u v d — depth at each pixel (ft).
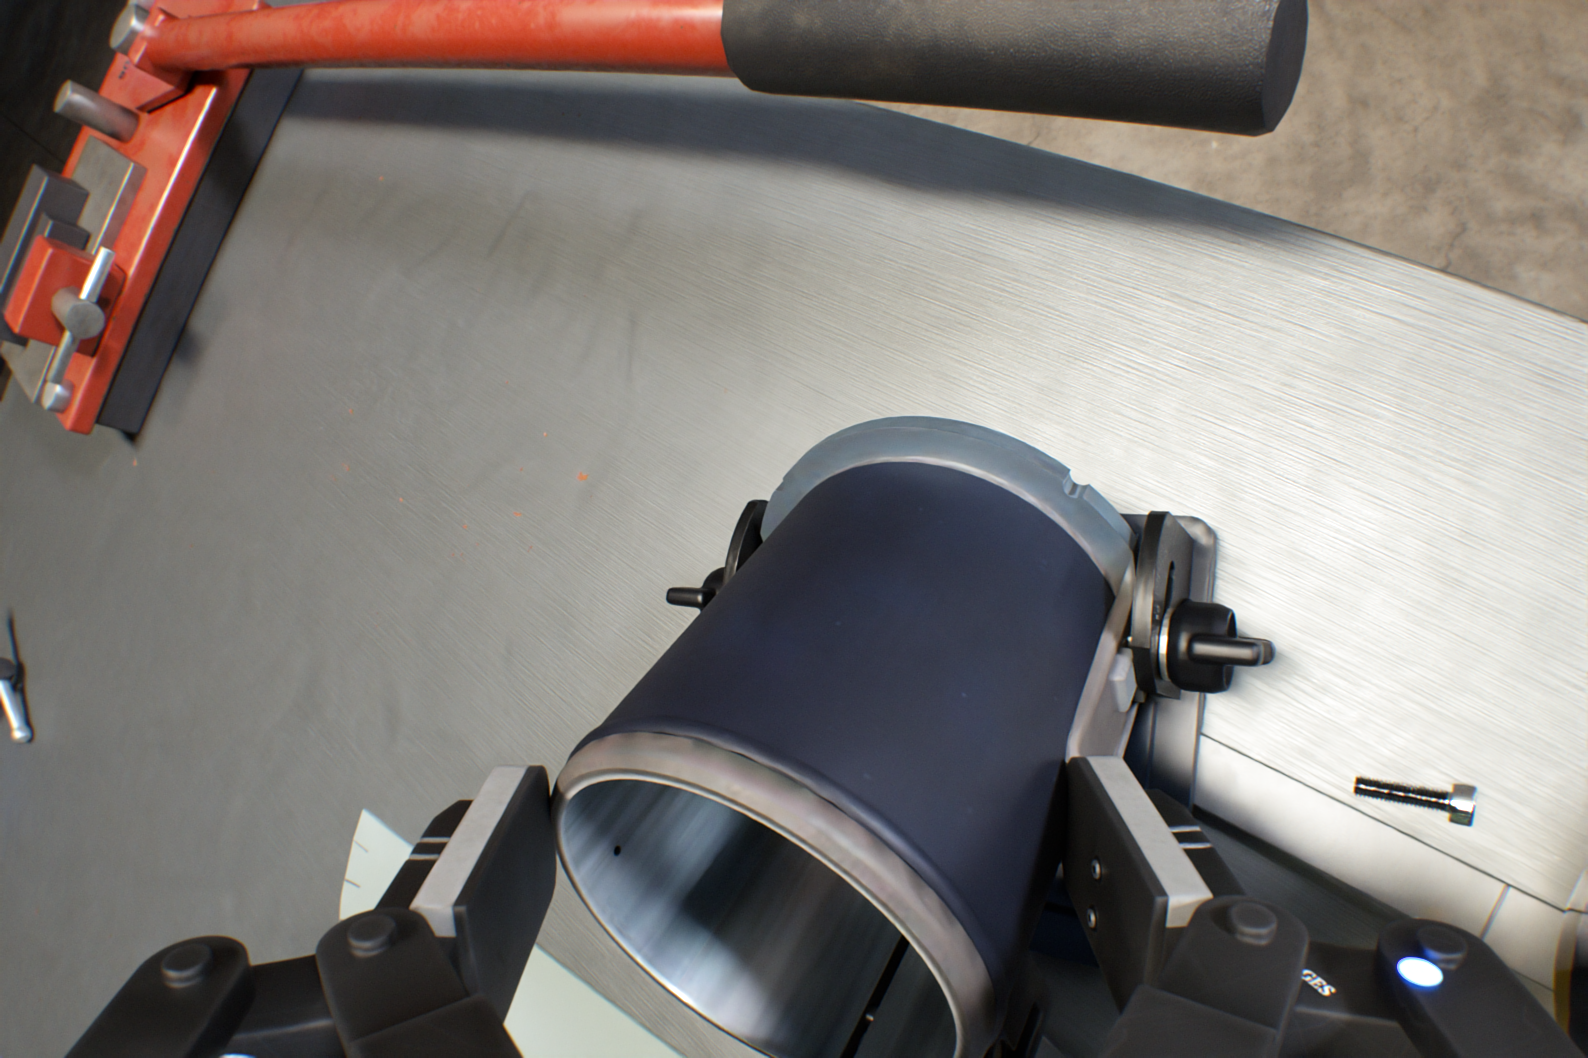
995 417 0.705
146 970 0.307
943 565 0.485
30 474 1.630
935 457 0.559
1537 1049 0.254
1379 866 0.522
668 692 0.438
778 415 0.805
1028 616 0.483
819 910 0.578
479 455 0.988
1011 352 0.708
